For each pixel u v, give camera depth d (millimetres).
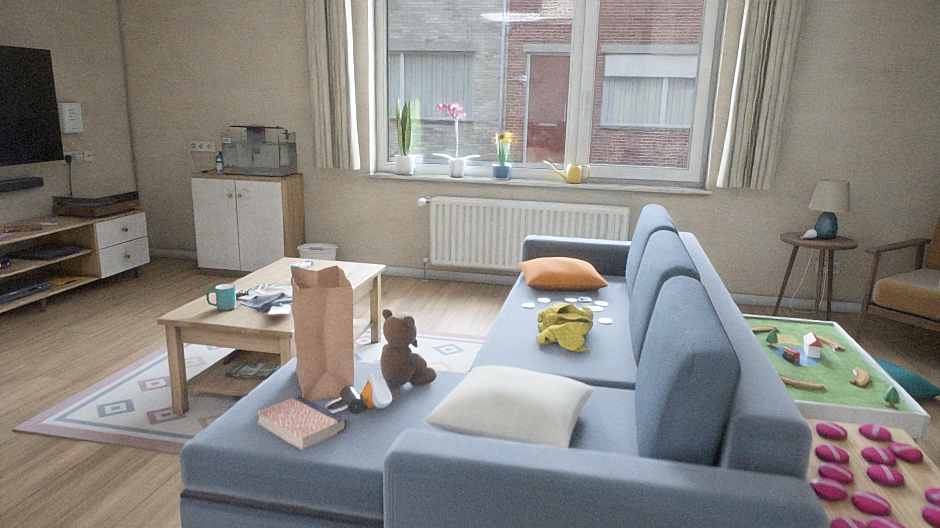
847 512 1504
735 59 4208
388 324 2036
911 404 2149
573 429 1849
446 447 1428
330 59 4591
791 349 2492
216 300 2769
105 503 2182
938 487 1613
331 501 1637
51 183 4504
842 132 4180
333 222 5041
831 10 4035
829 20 4050
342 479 1620
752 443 1382
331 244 4899
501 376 1888
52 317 3930
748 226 4430
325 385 1996
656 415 1501
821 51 4098
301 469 1644
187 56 4967
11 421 2700
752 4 3957
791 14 3932
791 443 1365
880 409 2084
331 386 2001
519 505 1351
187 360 3338
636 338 2234
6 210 4180
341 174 4937
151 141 5197
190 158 5162
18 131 4100
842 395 2206
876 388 2269
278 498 1670
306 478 1638
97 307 4130
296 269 2114
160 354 3405
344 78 4593
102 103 4900
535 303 2983
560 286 3130
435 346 3611
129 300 4283
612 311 2898
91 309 4090
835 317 4311
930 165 4123
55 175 4531
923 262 4261
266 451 1695
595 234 4516
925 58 3993
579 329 2501
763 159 4165
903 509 1521
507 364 2290
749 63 4046
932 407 3044
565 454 1412
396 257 5003
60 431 2617
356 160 4759
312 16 4527
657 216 2973
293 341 2610
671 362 1488
